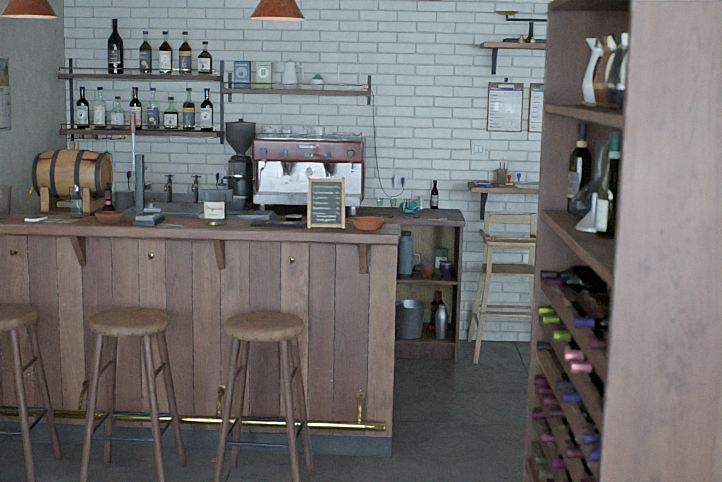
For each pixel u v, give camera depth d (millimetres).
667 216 2009
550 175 3169
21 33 5381
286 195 5636
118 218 4100
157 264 4190
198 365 4262
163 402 4301
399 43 5987
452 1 5927
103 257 4196
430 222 5611
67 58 6097
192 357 4257
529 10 5913
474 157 6087
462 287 6237
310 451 4078
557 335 2824
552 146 3152
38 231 4024
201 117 5983
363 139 5770
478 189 5788
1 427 4364
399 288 6238
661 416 2085
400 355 5857
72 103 6133
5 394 4330
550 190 3177
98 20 6043
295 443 3751
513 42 5708
